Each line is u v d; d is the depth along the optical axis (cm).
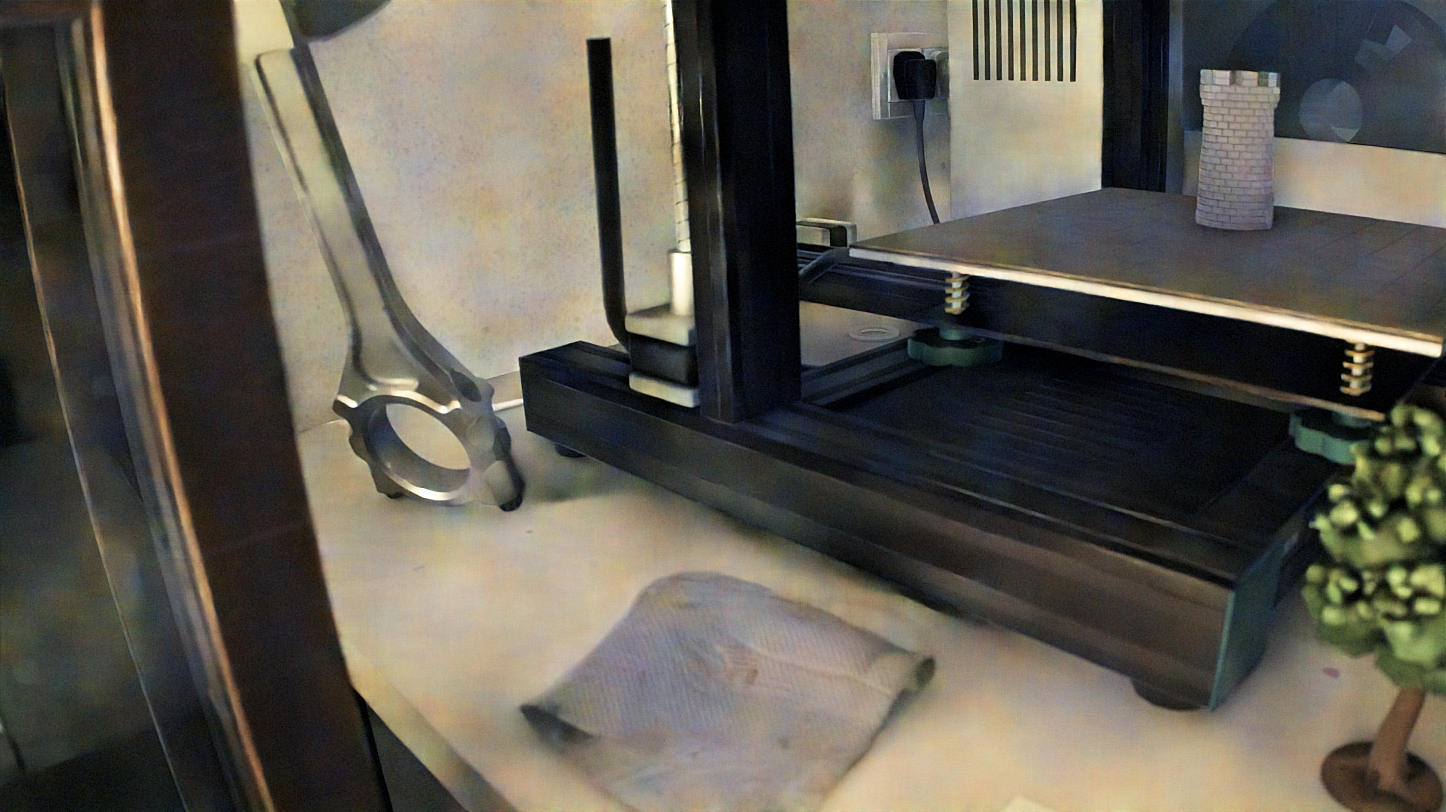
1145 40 56.7
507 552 42.4
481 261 64.5
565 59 65.0
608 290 43.0
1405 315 28.8
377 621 37.3
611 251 42.2
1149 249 39.5
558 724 30.1
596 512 45.7
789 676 30.8
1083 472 35.0
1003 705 30.5
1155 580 27.9
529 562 41.4
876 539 36.1
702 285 39.5
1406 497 22.5
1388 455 22.9
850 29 81.0
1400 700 23.6
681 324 41.5
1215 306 31.6
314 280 57.6
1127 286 33.9
